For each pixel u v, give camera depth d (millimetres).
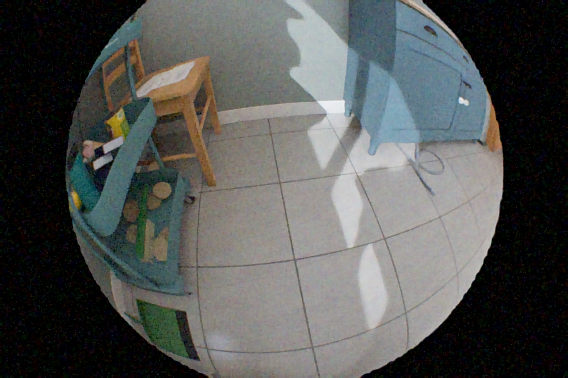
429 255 612
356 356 375
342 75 1091
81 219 187
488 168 921
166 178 719
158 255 512
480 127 932
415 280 554
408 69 640
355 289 575
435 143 1084
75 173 197
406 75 661
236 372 331
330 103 1208
